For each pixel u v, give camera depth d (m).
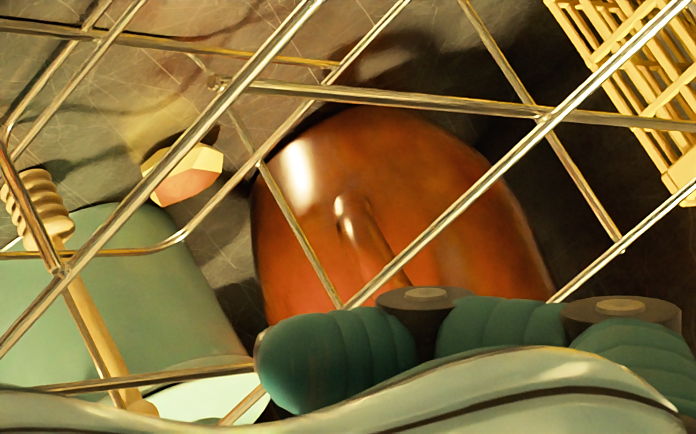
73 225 0.568
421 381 0.115
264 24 0.566
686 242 0.699
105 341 0.547
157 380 0.352
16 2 0.482
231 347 0.612
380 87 0.656
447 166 0.628
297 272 0.622
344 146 0.634
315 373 0.164
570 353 0.120
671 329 0.159
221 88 0.254
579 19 0.578
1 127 0.537
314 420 0.110
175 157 0.262
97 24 0.514
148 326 0.592
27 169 0.569
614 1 0.609
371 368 0.167
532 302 0.167
